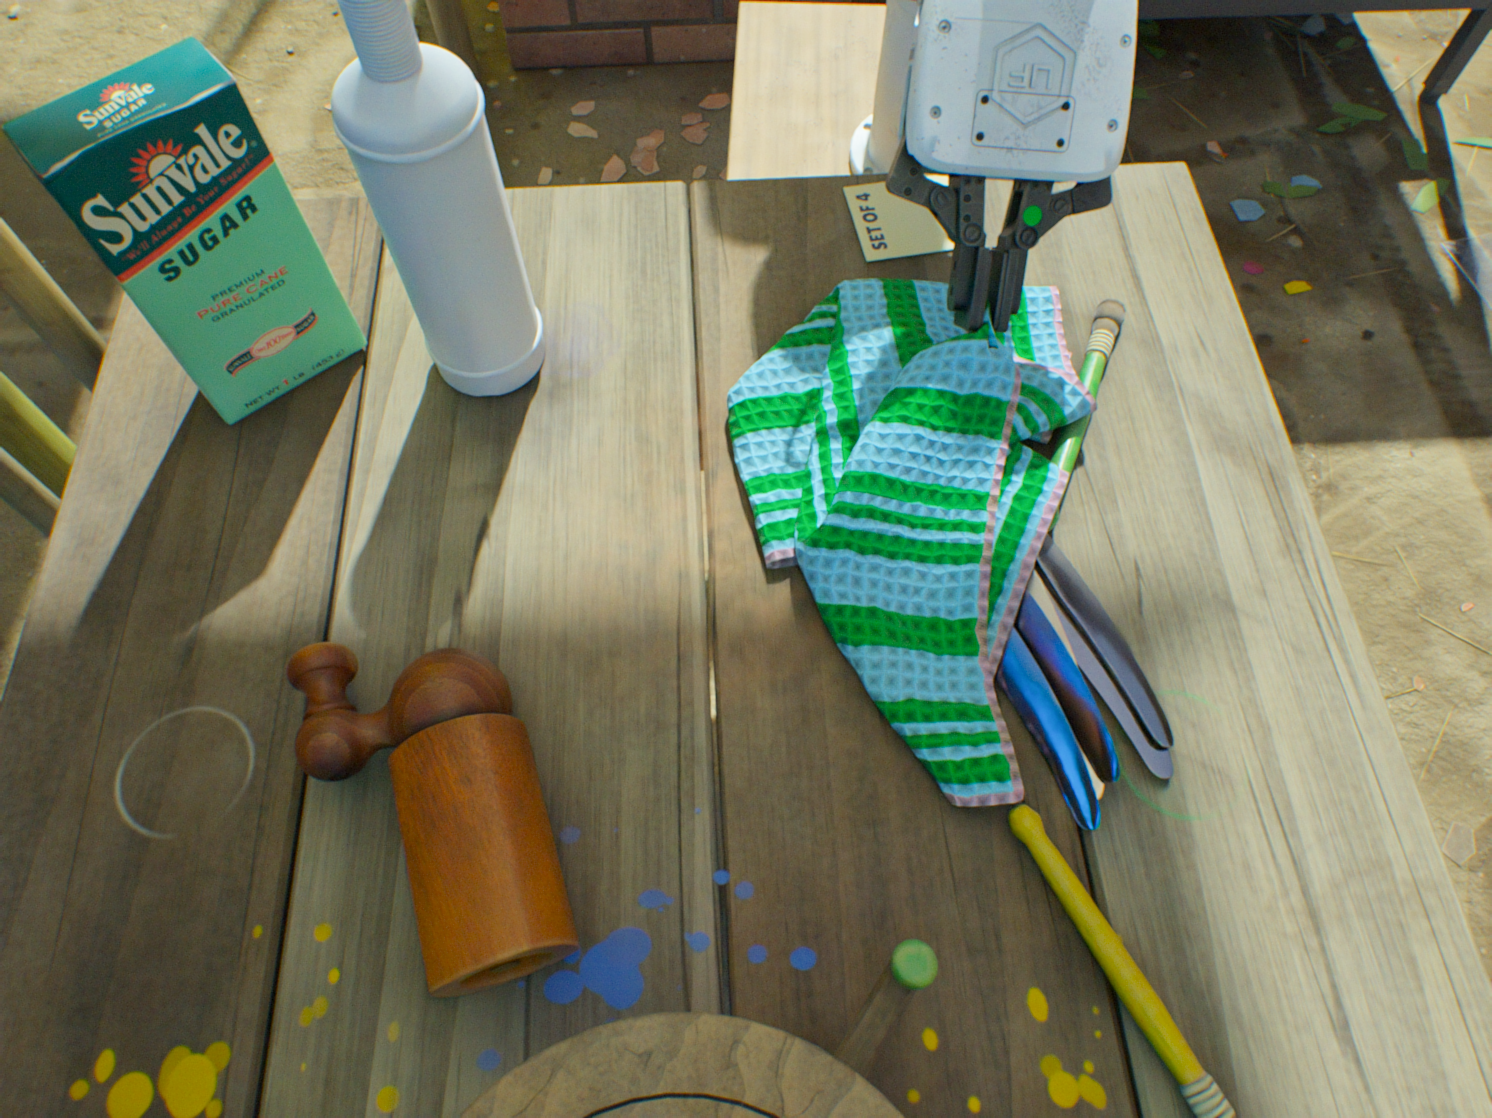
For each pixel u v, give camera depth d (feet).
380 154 1.416
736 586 1.718
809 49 3.131
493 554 1.748
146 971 1.438
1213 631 1.679
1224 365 1.935
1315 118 6.022
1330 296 5.381
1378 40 6.354
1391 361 5.177
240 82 6.187
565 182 5.783
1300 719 1.608
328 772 1.457
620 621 1.689
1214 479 1.816
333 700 1.500
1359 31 6.395
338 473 1.825
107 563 1.741
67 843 1.521
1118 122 1.530
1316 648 1.664
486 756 1.400
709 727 1.611
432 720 1.435
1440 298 5.372
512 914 1.303
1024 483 1.714
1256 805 1.544
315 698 1.504
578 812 1.541
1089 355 1.899
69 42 6.365
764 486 1.765
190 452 1.847
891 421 1.661
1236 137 5.947
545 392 1.908
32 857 1.512
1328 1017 1.408
